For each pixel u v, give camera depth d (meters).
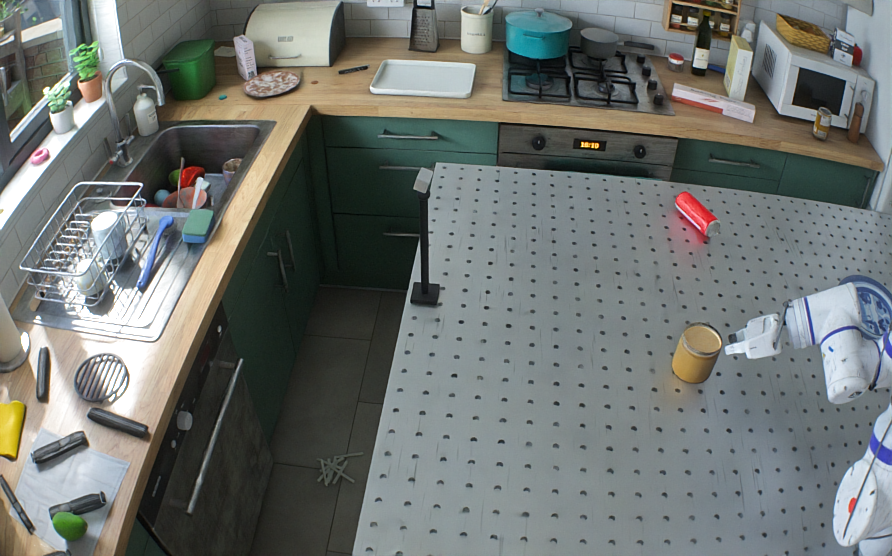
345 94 2.153
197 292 1.432
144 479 1.085
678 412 1.229
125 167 1.846
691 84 2.267
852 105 1.962
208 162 2.101
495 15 2.443
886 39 1.740
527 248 1.611
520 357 1.348
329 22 2.288
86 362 1.248
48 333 1.321
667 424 1.209
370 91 2.166
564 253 1.596
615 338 1.384
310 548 1.887
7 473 1.006
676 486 1.101
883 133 1.943
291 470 2.106
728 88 2.214
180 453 1.314
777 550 0.963
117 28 1.806
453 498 1.103
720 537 1.008
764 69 2.223
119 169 1.839
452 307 1.459
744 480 1.095
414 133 2.187
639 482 1.114
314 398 2.340
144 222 1.605
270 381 1.997
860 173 2.033
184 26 2.294
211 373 1.494
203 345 1.434
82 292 1.384
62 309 1.389
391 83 2.200
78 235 1.599
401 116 2.104
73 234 1.565
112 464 1.074
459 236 1.646
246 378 1.776
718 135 2.007
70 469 1.050
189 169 1.989
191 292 1.432
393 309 2.683
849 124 2.062
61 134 1.659
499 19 2.453
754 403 1.233
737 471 1.113
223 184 2.080
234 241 1.569
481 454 1.172
